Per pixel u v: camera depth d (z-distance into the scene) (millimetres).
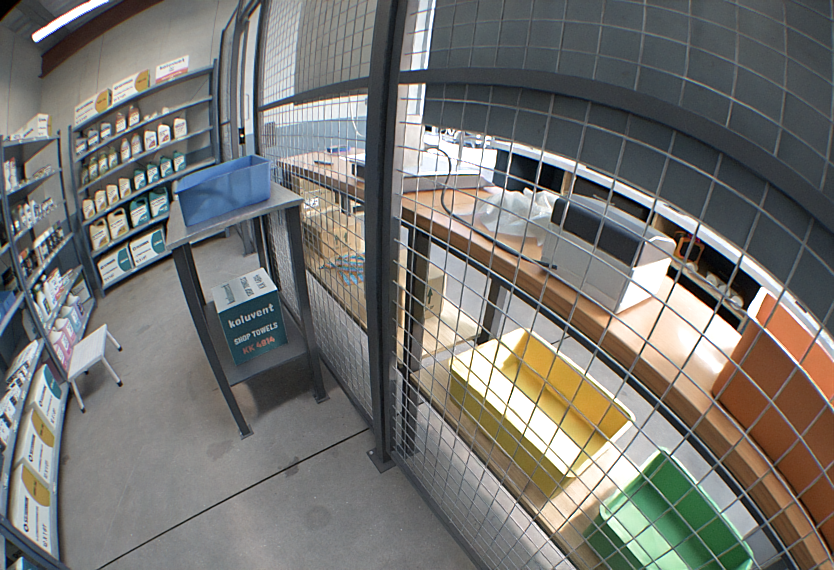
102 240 1721
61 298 1255
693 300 566
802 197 105
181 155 1744
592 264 437
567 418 978
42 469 863
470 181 781
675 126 170
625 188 1321
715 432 347
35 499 735
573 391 965
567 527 779
